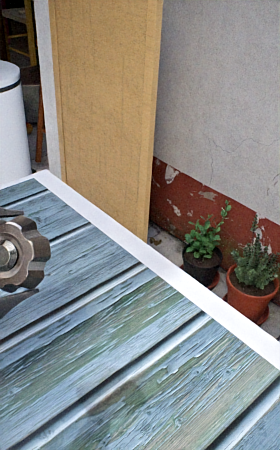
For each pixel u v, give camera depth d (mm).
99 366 477
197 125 1574
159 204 1914
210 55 1416
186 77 1525
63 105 1546
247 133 1428
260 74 1311
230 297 1498
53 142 1834
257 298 1415
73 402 442
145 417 433
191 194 1738
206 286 1658
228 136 1490
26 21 3017
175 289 577
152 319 534
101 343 501
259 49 1282
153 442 414
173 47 1516
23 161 1908
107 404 442
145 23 1134
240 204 1570
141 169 1377
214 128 1522
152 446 411
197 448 412
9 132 1776
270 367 488
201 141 1590
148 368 478
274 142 1367
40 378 461
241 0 1264
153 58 1158
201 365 485
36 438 411
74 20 1325
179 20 1453
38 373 466
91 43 1314
